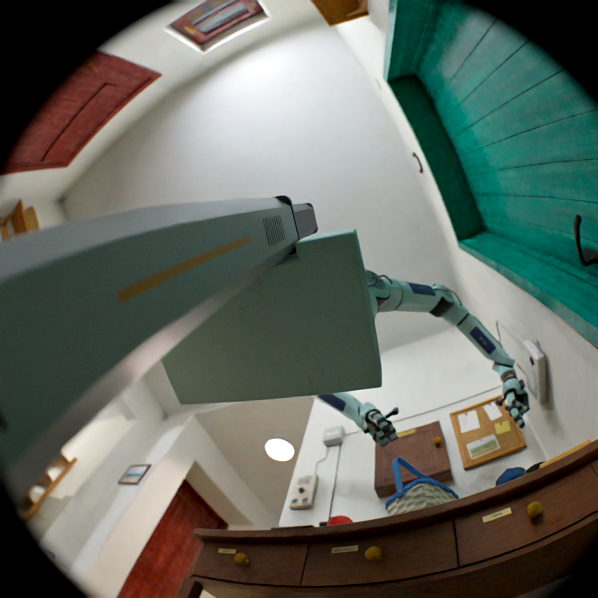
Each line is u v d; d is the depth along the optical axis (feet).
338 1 2.394
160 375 8.772
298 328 2.062
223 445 9.103
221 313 2.102
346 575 1.687
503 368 3.312
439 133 4.202
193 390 2.403
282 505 9.917
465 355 5.800
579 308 1.719
